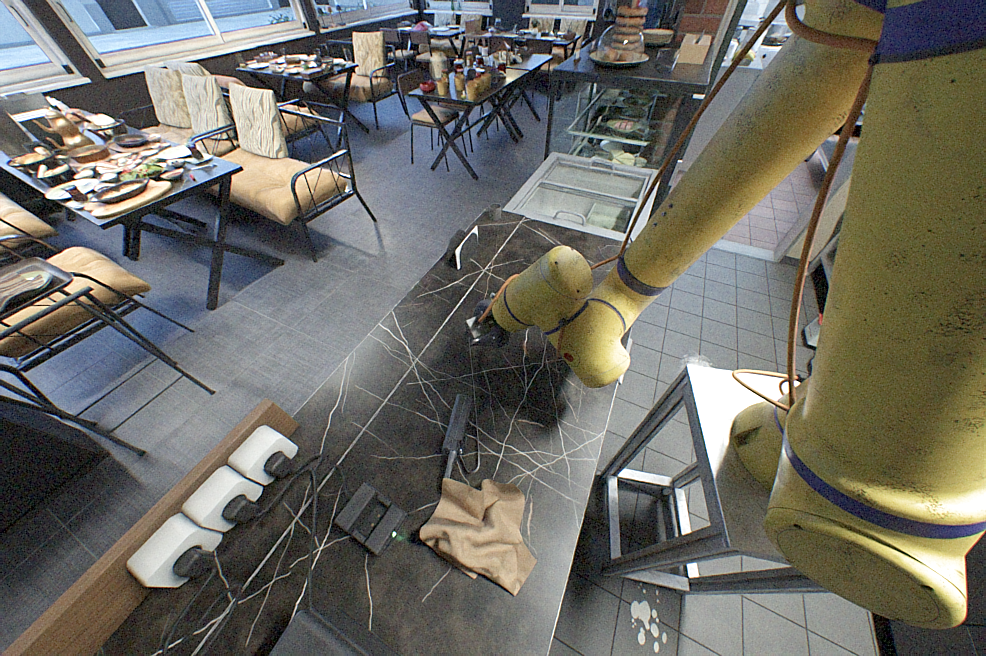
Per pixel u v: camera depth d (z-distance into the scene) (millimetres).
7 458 1235
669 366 1868
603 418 715
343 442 687
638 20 1547
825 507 361
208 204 3150
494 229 1206
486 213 1280
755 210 2959
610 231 1229
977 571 918
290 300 2262
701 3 1748
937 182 192
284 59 3768
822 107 308
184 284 2386
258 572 544
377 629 497
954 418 248
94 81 3081
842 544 355
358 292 2307
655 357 1910
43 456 1321
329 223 2902
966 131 175
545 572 540
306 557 557
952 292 209
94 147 2105
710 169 398
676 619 1164
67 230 2879
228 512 539
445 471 646
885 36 198
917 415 260
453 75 3418
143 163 1970
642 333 2030
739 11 1752
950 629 931
